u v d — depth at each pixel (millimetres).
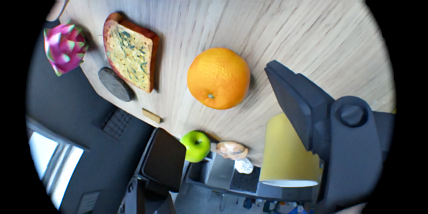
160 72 173
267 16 79
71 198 360
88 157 559
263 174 130
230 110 195
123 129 874
